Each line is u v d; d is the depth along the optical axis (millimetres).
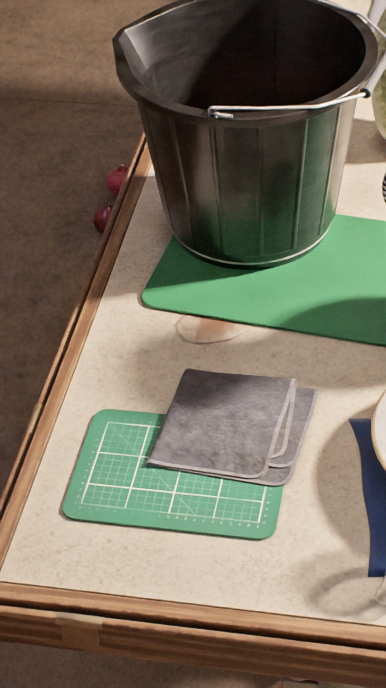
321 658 1380
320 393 1648
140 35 1803
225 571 1447
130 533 1493
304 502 1516
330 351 1704
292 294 1785
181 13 1837
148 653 1427
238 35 1879
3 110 3624
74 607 1422
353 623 1392
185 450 1570
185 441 1580
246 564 1453
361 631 1381
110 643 1428
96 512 1513
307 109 1620
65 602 1425
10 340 2914
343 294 1780
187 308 1773
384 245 1856
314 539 1475
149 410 1638
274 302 1774
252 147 1661
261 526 1487
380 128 2011
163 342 1731
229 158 1677
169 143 1708
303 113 1619
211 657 1412
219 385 1654
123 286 1821
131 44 1794
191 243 1825
